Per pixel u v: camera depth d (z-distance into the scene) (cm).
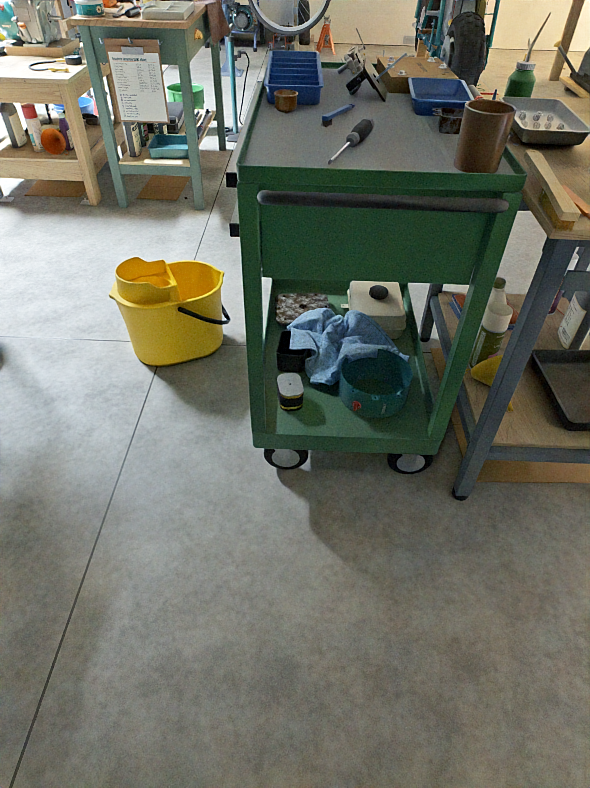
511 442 129.2
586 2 545.3
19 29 248.1
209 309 170.7
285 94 111.8
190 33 224.9
